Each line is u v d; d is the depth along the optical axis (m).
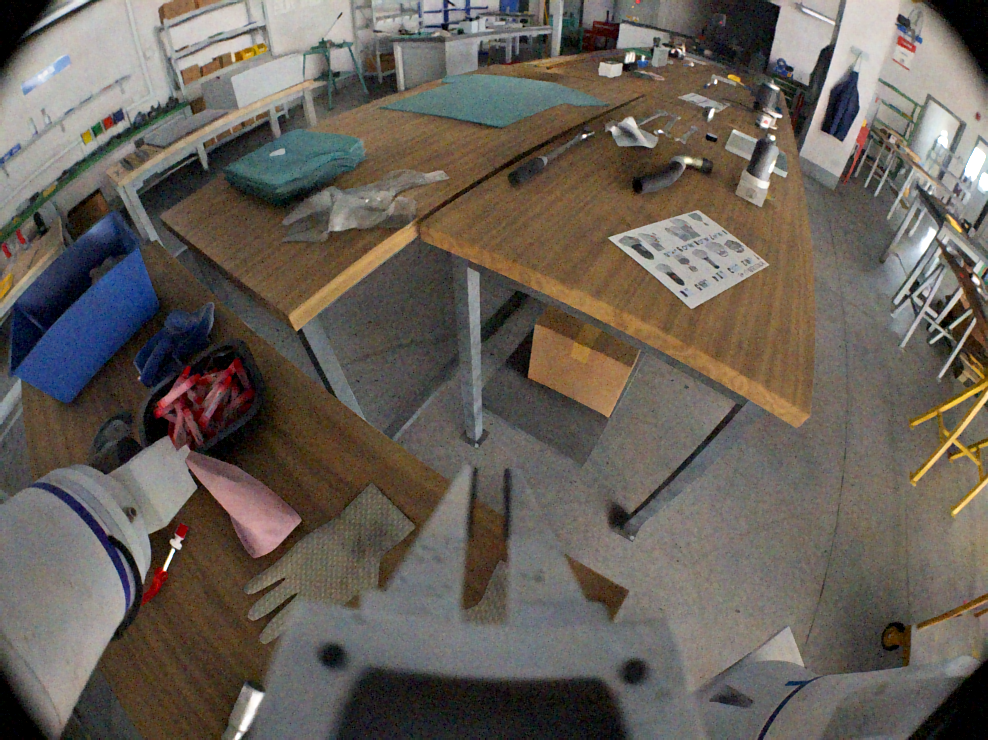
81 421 0.498
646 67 2.025
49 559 0.089
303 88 1.982
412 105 1.203
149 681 0.275
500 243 0.681
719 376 0.548
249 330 0.628
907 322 1.884
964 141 2.715
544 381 1.287
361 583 0.398
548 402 1.267
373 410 1.462
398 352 1.626
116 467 0.199
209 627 0.343
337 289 0.647
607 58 2.098
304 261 0.659
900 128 3.767
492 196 0.782
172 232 0.820
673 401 1.493
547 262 0.651
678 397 1.505
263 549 0.405
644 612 1.033
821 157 3.009
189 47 2.241
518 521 0.132
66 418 0.498
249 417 0.460
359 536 0.432
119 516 0.155
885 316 1.896
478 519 0.452
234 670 0.316
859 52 1.857
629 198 0.800
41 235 1.100
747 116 1.511
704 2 6.482
